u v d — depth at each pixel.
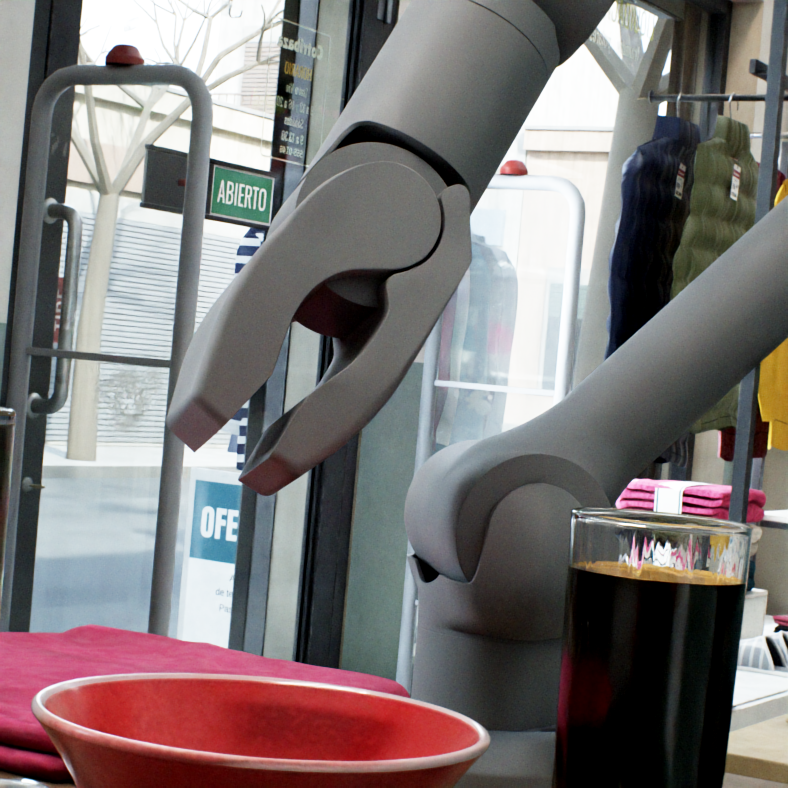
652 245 4.346
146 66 2.910
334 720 0.703
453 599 0.779
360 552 4.155
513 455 0.777
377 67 0.777
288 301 0.719
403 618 4.130
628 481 0.821
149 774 0.580
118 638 1.097
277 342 0.717
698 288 0.828
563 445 0.798
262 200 3.764
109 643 1.092
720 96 4.395
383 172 0.737
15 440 3.020
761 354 0.828
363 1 4.002
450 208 0.742
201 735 0.697
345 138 0.784
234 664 1.048
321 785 0.576
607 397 0.813
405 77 0.764
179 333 2.859
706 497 4.847
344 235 0.728
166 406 2.873
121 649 1.069
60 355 2.984
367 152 0.751
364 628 4.196
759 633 5.148
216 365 0.714
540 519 0.764
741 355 0.820
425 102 0.758
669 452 4.514
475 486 0.768
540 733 0.786
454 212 0.742
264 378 0.716
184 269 2.857
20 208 3.168
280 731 0.703
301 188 0.741
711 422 4.350
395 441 4.241
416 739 0.680
